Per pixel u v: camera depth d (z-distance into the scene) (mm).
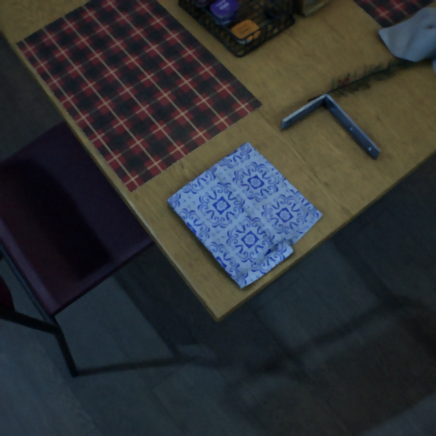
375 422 1481
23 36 1044
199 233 870
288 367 1542
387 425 1478
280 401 1504
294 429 1473
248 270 861
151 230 890
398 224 1722
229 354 1554
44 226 1202
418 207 1747
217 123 969
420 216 1735
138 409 1485
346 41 1054
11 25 1056
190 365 1539
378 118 985
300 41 1050
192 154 945
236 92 996
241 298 849
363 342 1573
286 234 873
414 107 998
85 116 969
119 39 1040
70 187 1241
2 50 1963
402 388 1520
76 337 1560
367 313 1608
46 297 1139
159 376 1524
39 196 1230
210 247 859
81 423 1464
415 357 1556
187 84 1000
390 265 1668
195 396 1505
